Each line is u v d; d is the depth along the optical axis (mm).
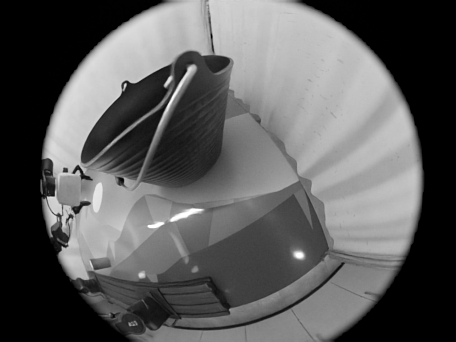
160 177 151
